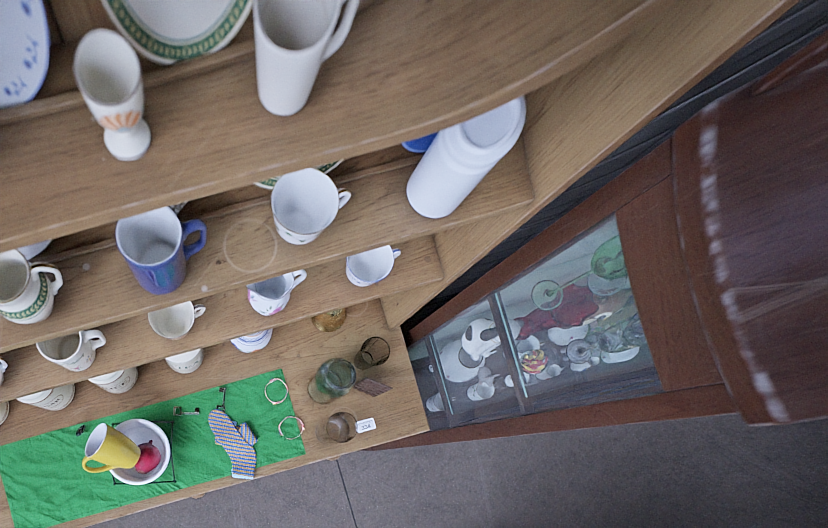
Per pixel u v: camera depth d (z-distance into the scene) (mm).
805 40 970
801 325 545
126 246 562
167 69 385
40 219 388
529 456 2066
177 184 389
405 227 622
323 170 607
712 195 550
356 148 396
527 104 617
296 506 2059
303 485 2061
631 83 525
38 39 356
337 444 1179
